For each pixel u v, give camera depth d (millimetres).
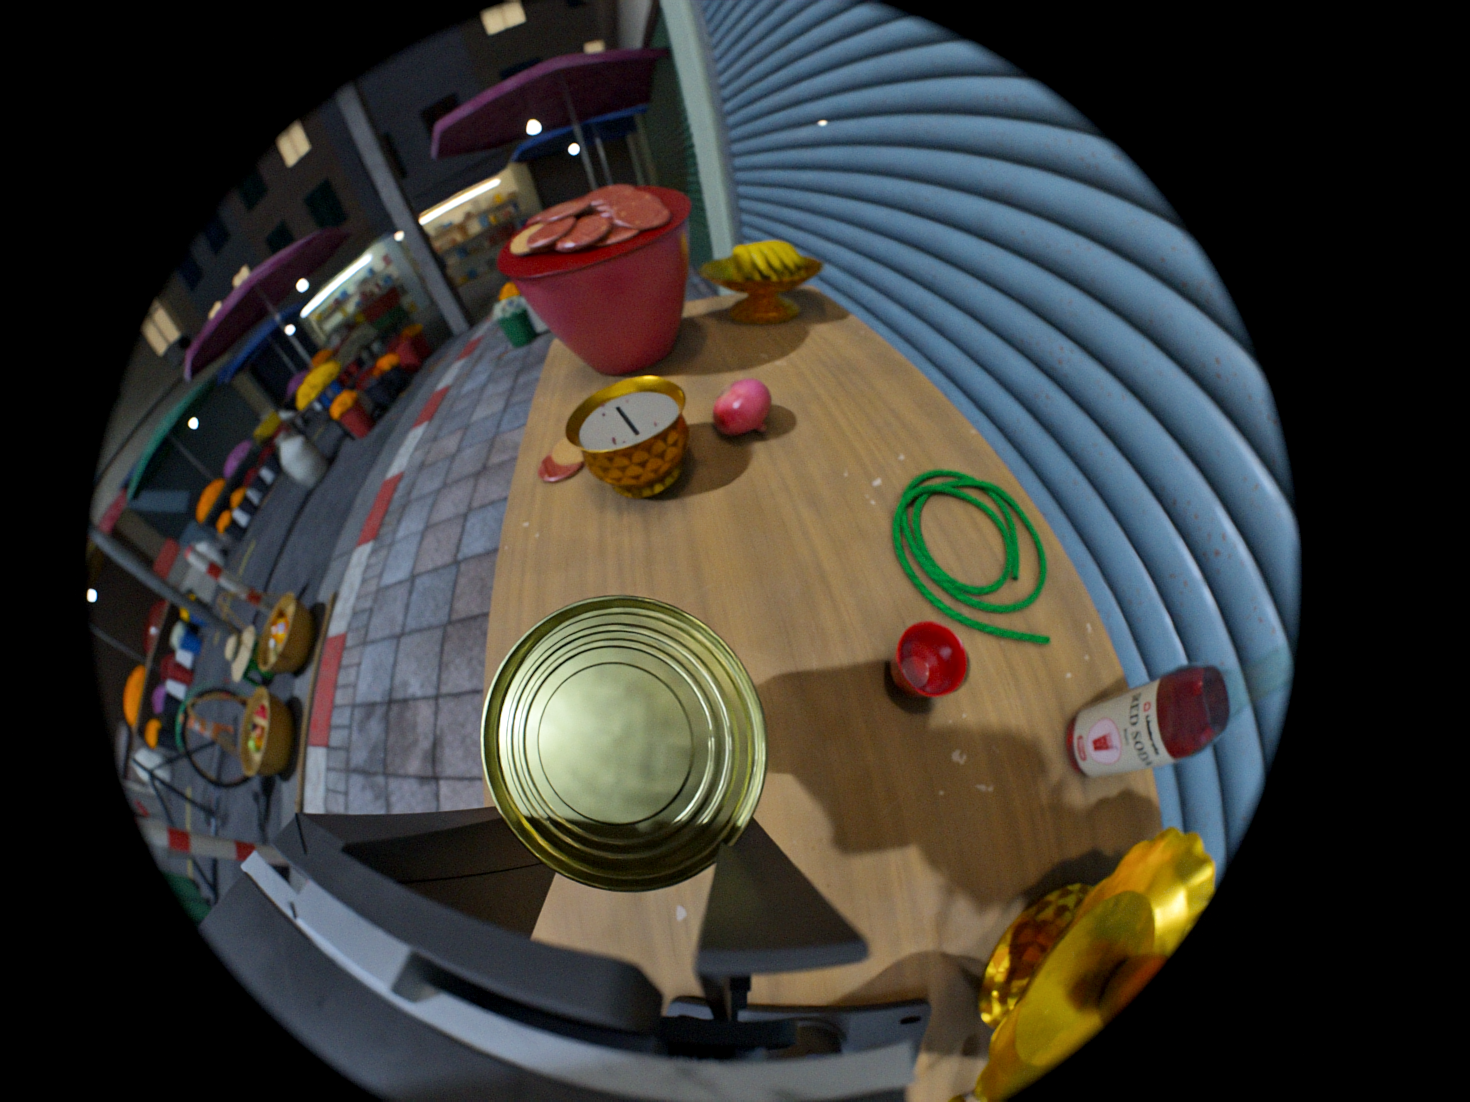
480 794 936
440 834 56
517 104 1266
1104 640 214
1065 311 255
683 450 344
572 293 344
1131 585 279
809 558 314
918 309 572
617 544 357
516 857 80
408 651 1251
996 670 234
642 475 332
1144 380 183
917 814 199
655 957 177
